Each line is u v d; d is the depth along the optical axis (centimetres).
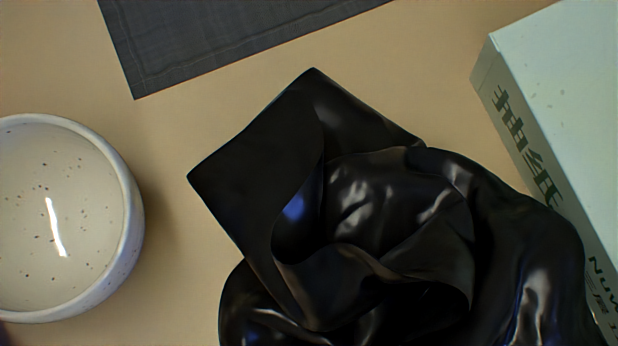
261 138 40.8
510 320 38.9
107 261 44.5
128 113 47.0
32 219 45.2
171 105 47.1
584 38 40.4
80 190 45.2
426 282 41.6
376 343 42.0
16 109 47.1
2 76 47.4
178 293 45.5
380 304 40.2
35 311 38.6
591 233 39.6
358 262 35.9
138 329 45.2
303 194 37.4
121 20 47.7
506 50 40.4
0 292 42.3
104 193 44.9
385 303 40.3
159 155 46.6
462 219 38.6
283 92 43.7
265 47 47.4
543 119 39.9
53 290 44.0
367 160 39.4
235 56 47.3
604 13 40.6
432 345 36.5
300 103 39.6
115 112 47.0
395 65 47.3
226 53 47.4
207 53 47.4
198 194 42.4
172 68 47.2
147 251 45.8
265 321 41.8
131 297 45.5
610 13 40.6
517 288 38.2
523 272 39.2
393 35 47.6
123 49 47.4
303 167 39.4
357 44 47.5
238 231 41.1
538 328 38.8
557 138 39.7
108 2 47.8
